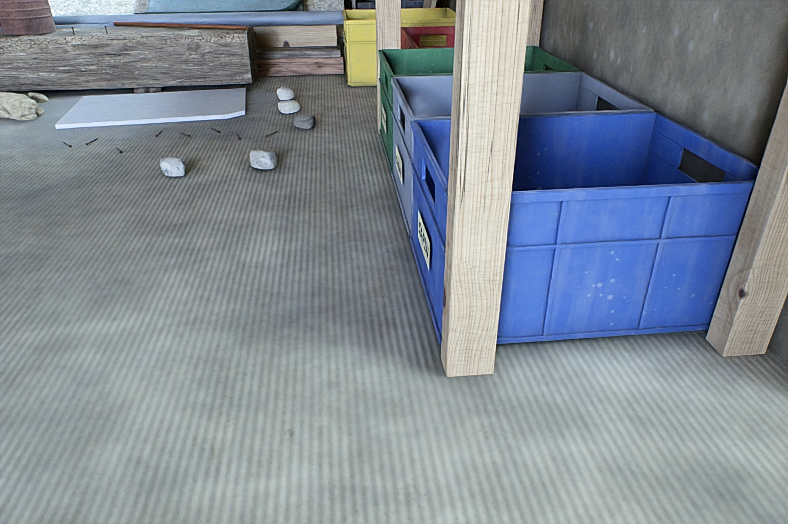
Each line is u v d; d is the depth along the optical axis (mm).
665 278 749
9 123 1706
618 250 721
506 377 724
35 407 685
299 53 2206
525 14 528
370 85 2083
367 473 598
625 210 695
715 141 855
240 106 1804
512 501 568
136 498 573
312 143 1529
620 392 699
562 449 624
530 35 1507
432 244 805
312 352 771
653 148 966
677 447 625
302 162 1406
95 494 578
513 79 555
